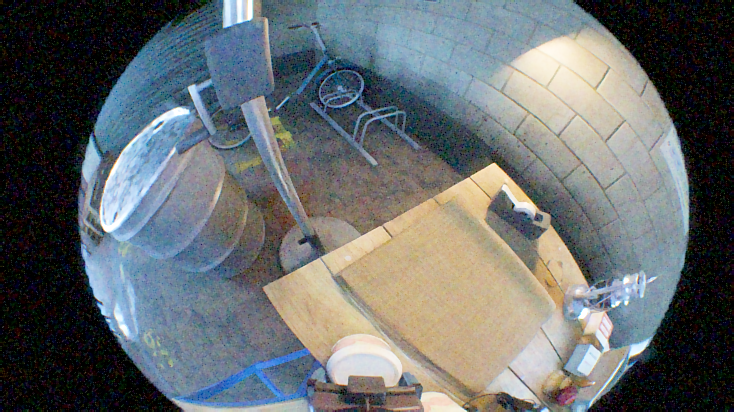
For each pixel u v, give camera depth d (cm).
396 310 30.6
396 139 163.8
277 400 17.9
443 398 19.0
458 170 152.2
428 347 27.6
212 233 62.9
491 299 33.0
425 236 37.7
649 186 32.4
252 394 55.8
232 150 139.8
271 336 83.1
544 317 30.8
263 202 121.8
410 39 100.1
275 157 34.5
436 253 36.5
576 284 35.5
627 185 46.6
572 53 34.3
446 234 38.6
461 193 44.6
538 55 50.8
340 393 11.7
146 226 30.9
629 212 49.1
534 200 108.3
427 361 26.4
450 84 108.3
